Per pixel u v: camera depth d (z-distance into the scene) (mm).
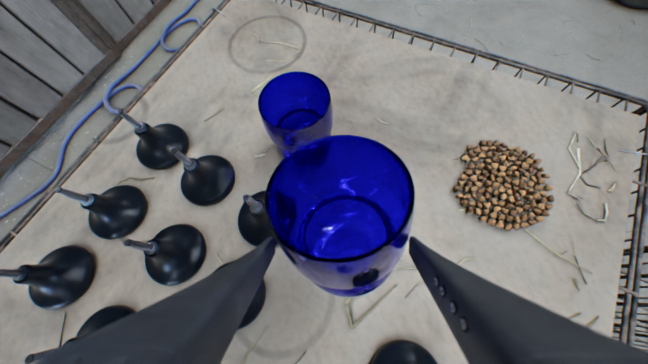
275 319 308
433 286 112
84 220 367
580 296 300
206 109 426
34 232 365
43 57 1259
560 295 301
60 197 382
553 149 367
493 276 312
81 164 401
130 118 330
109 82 1524
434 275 111
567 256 316
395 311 305
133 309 321
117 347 66
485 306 81
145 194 377
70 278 319
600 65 1378
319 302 312
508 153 357
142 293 327
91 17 1408
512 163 363
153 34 1651
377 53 449
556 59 1408
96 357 63
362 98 417
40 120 1337
